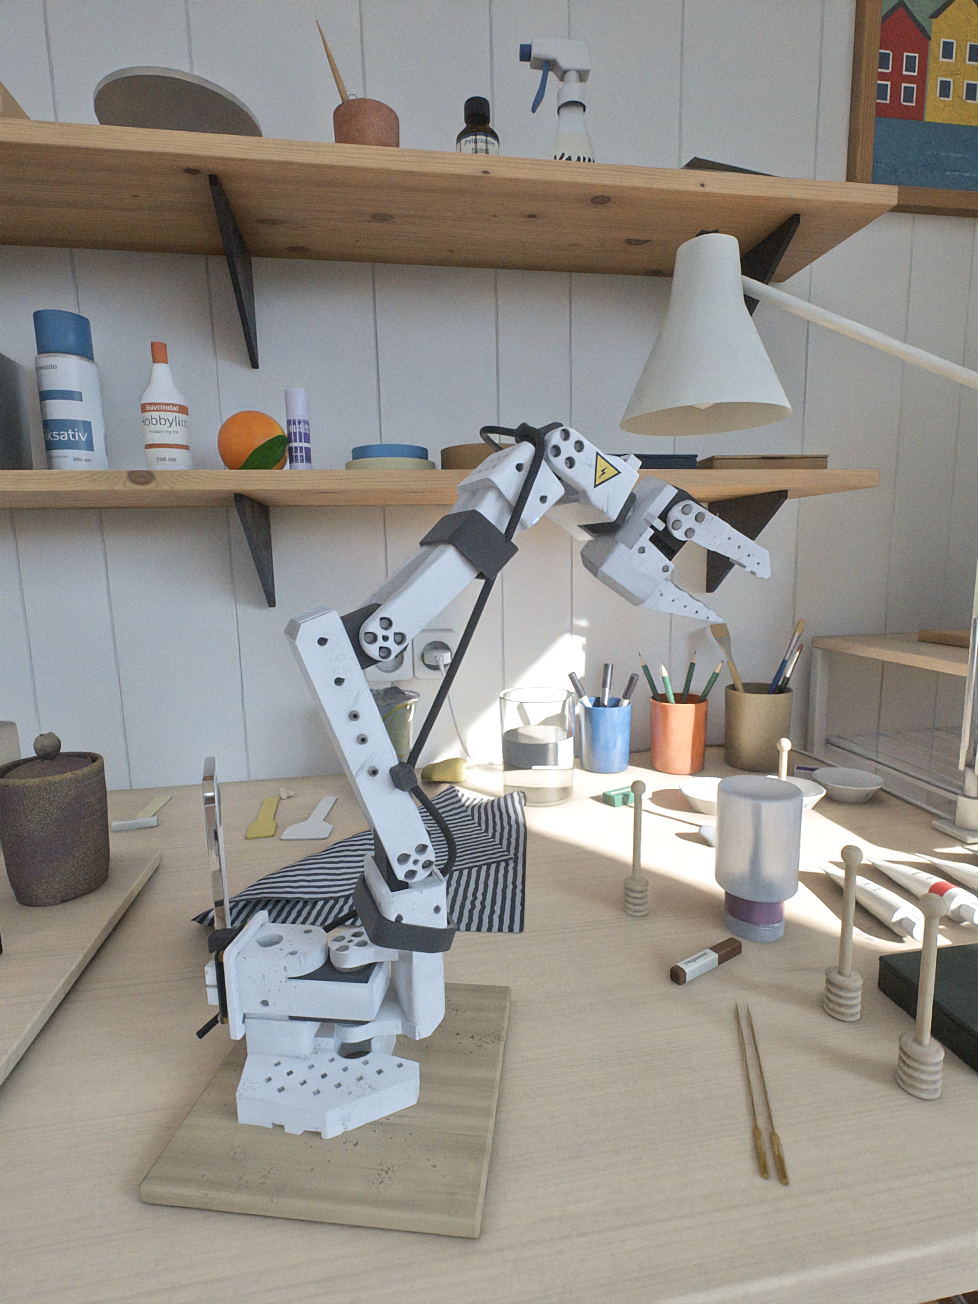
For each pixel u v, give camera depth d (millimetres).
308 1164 307
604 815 736
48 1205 301
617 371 905
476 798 794
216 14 768
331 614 307
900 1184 302
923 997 346
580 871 607
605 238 780
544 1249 277
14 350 783
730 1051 384
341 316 837
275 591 873
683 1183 304
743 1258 271
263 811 763
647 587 388
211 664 873
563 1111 345
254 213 707
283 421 844
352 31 793
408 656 872
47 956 464
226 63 776
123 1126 342
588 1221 288
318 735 910
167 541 842
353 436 860
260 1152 314
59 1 741
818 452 970
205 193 666
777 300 551
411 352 857
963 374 588
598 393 905
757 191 693
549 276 872
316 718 906
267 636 879
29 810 514
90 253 782
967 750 661
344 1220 287
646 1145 324
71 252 780
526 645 940
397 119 714
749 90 879
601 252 816
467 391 876
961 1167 309
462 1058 370
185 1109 352
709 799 715
